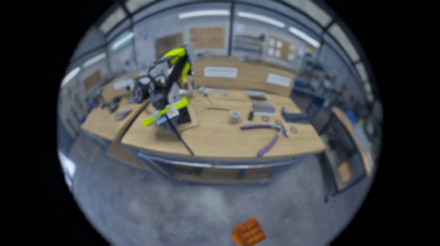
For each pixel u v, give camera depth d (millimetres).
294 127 471
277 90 745
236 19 1988
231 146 383
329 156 852
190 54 384
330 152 900
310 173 1003
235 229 555
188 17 1877
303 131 455
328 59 2042
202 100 631
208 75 691
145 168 874
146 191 816
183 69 380
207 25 2199
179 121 438
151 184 902
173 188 926
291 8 975
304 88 1733
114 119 470
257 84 727
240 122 488
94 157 823
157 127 439
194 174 888
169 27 2070
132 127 427
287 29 1875
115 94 730
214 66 640
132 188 779
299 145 383
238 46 2789
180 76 377
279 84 702
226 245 450
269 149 355
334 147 946
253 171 954
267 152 362
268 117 529
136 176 923
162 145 366
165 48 2699
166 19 1764
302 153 359
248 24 2092
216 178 897
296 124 497
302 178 975
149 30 1933
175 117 326
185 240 461
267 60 3057
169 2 1139
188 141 391
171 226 567
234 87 761
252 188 974
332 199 501
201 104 595
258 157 356
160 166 662
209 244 456
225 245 450
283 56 2782
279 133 416
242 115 530
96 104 597
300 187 882
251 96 661
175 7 1391
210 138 408
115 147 978
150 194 802
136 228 371
